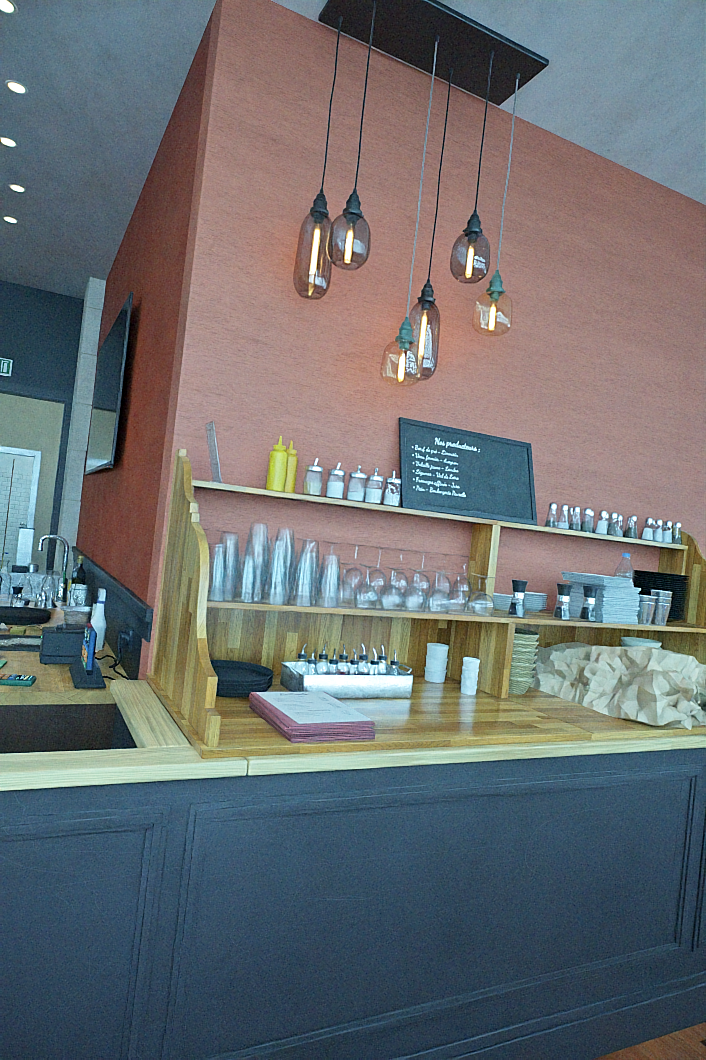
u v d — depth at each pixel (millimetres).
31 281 5515
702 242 3292
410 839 1770
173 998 1502
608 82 2527
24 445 8640
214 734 1544
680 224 3221
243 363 2309
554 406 2918
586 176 2953
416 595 2644
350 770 1686
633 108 2655
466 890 1856
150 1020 1489
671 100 2587
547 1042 1984
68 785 1379
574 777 2006
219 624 2289
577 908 2040
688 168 3010
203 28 2474
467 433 2703
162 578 2189
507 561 2835
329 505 2468
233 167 2271
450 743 1818
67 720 2218
